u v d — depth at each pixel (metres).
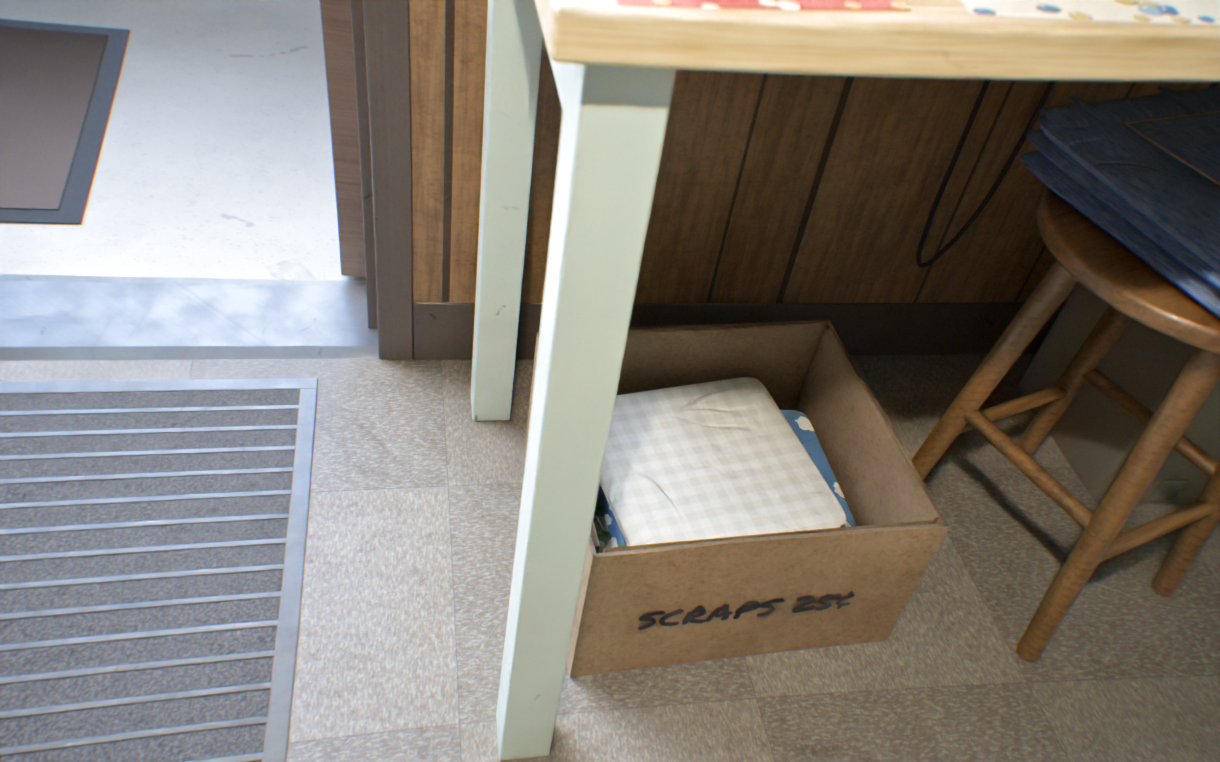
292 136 1.750
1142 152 0.970
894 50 0.514
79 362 1.303
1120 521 1.036
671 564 0.967
